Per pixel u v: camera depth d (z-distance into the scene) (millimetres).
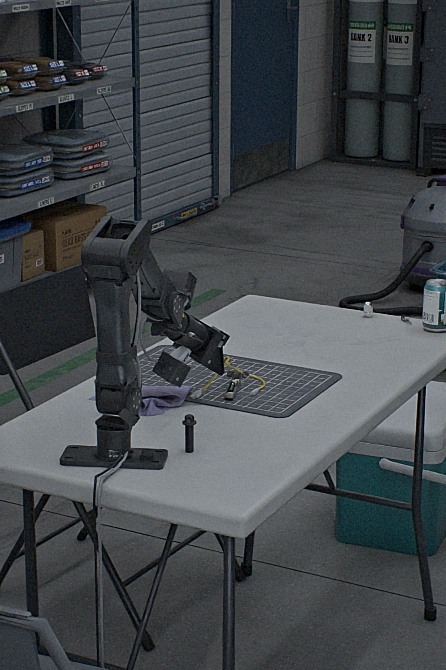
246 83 8405
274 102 8776
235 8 8147
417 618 3556
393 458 3826
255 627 3509
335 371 3069
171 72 7449
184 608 3599
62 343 3650
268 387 2960
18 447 2645
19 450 2631
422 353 3190
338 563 3842
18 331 3512
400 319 3440
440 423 3841
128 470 2544
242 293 6379
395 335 3317
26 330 3537
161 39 7327
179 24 7468
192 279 2790
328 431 2731
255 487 2475
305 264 6873
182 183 7684
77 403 2871
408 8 8968
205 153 7887
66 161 6129
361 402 2886
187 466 2563
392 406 2928
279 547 3933
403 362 3129
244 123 8456
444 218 6224
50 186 6026
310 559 3864
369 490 3882
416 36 8937
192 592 3681
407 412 3920
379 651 3402
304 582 3737
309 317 3452
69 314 3678
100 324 2504
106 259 2450
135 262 2475
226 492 2454
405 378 3028
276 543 3957
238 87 8321
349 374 3050
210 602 3630
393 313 6046
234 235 7434
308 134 9244
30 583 2766
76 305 3703
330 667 3331
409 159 9266
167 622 3530
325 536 4001
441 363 3178
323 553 3899
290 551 3910
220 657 3372
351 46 9209
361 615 3569
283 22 8727
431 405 3974
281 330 3350
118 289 2465
